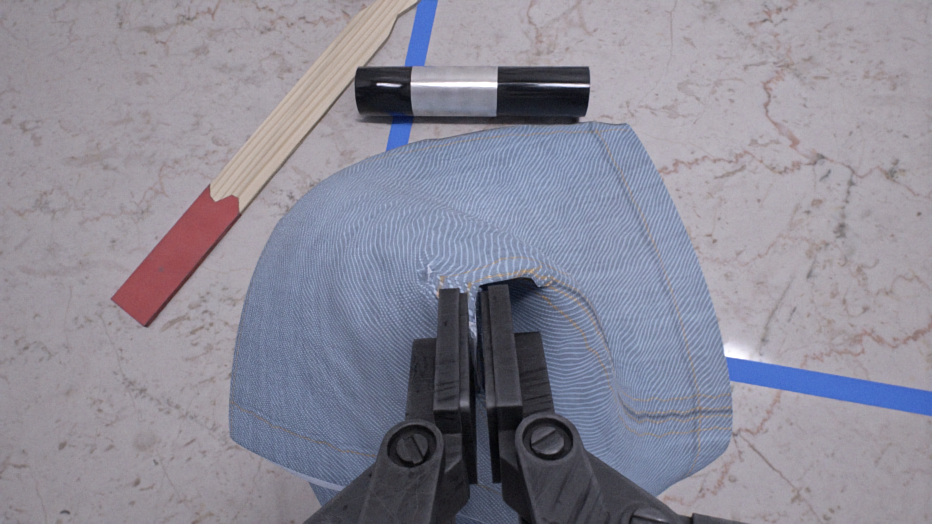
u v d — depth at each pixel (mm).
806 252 288
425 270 150
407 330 162
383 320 170
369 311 176
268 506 274
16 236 317
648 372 264
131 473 282
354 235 196
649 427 246
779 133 305
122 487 280
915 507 257
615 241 293
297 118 320
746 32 321
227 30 342
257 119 326
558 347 168
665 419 256
